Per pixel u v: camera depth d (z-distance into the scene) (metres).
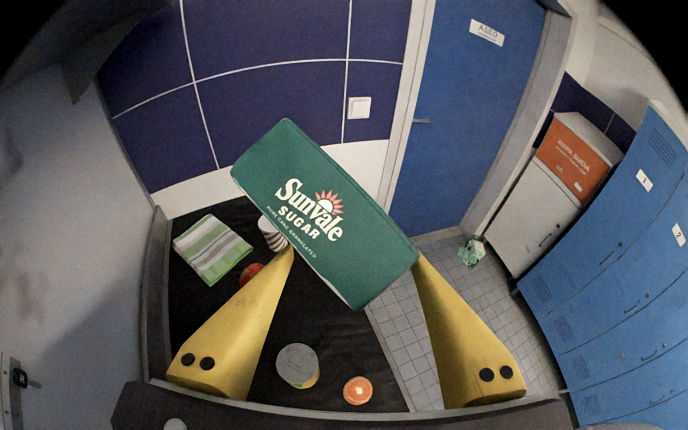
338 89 0.615
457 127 1.050
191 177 0.696
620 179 0.508
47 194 0.192
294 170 0.096
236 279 0.618
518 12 0.355
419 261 0.107
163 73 0.367
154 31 0.241
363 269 0.102
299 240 0.101
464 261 1.783
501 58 0.653
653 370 0.367
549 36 0.401
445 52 0.646
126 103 0.375
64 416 0.152
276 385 0.487
